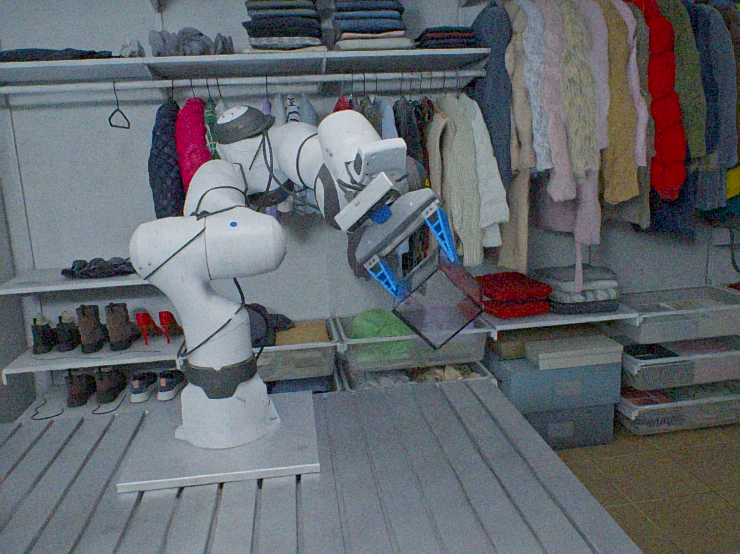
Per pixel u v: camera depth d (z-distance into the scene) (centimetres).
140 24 245.8
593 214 226.0
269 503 90.8
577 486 91.4
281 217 269.2
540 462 98.7
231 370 104.1
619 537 79.2
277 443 106.1
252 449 104.3
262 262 102.4
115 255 262.0
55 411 238.3
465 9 263.3
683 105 216.2
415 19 261.1
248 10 215.3
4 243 248.2
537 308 259.3
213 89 254.8
